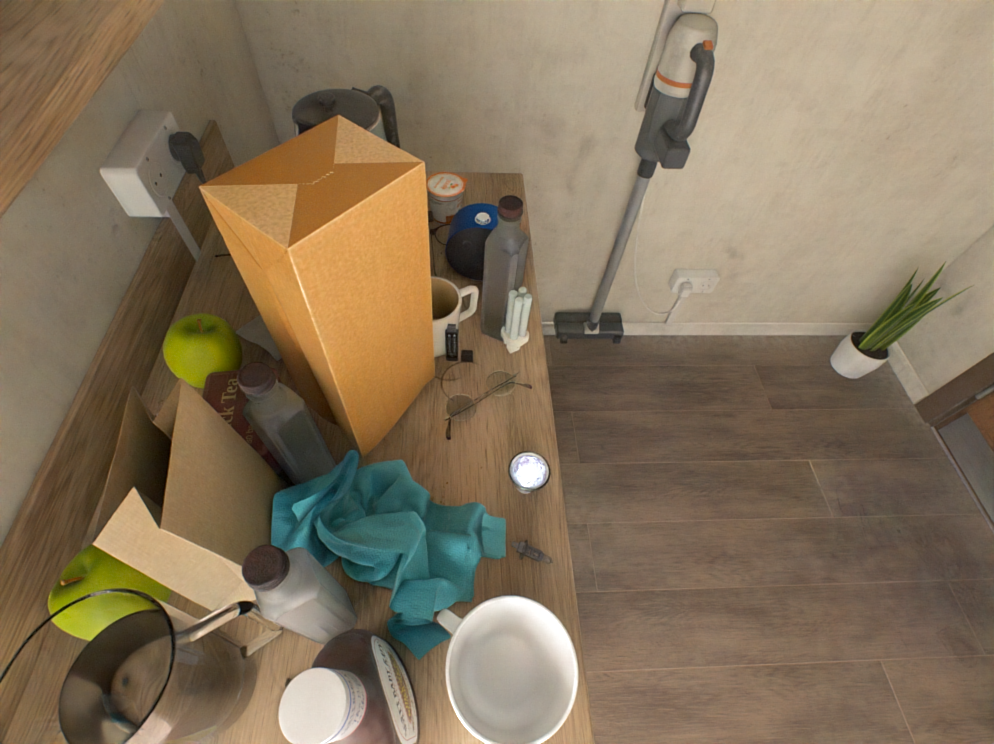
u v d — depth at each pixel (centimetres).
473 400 68.4
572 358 184.7
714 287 167.9
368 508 59.5
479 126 122.4
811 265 166.9
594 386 178.4
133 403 40.6
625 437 167.7
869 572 147.2
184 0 80.8
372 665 38.7
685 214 147.2
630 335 192.3
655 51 107.6
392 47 107.1
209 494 41.6
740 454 166.4
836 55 112.2
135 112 68.3
